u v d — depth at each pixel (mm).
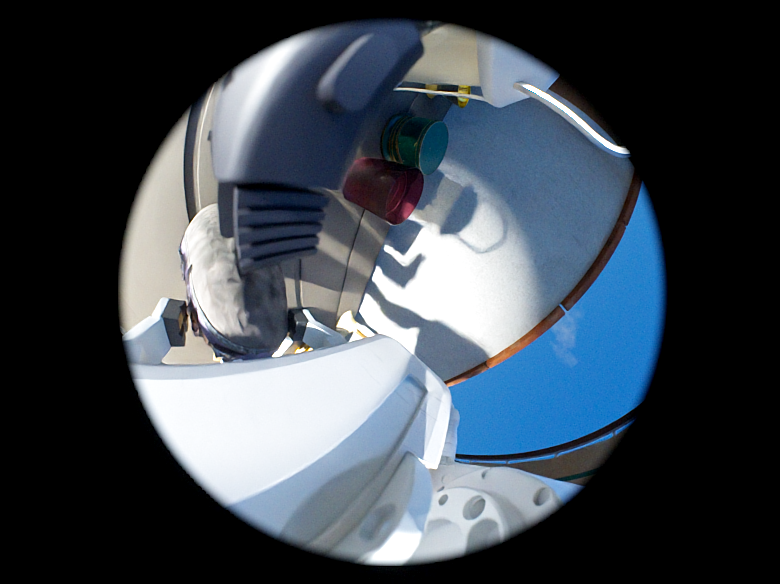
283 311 76
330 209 173
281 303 77
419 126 104
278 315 67
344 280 340
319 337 82
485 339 362
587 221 98
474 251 298
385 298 509
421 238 356
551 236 176
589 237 107
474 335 378
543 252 201
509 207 212
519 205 197
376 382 56
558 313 199
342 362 56
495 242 262
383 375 63
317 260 220
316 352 53
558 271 189
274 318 62
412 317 478
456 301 373
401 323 516
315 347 84
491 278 298
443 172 252
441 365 497
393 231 389
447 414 52
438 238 333
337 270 288
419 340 504
